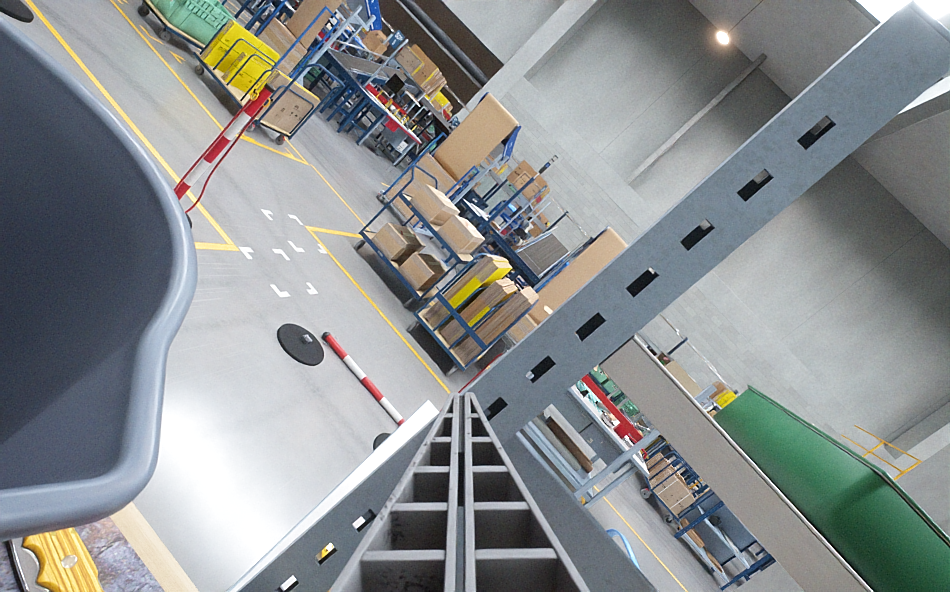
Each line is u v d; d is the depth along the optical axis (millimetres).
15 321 224
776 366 14815
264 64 4809
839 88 292
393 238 4219
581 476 4011
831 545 326
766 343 14845
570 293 6428
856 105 291
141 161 227
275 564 388
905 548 313
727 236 309
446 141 6655
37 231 230
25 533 97
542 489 404
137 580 334
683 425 319
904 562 314
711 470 317
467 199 10255
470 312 3790
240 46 4439
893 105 287
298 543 383
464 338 4317
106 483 110
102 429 129
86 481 108
